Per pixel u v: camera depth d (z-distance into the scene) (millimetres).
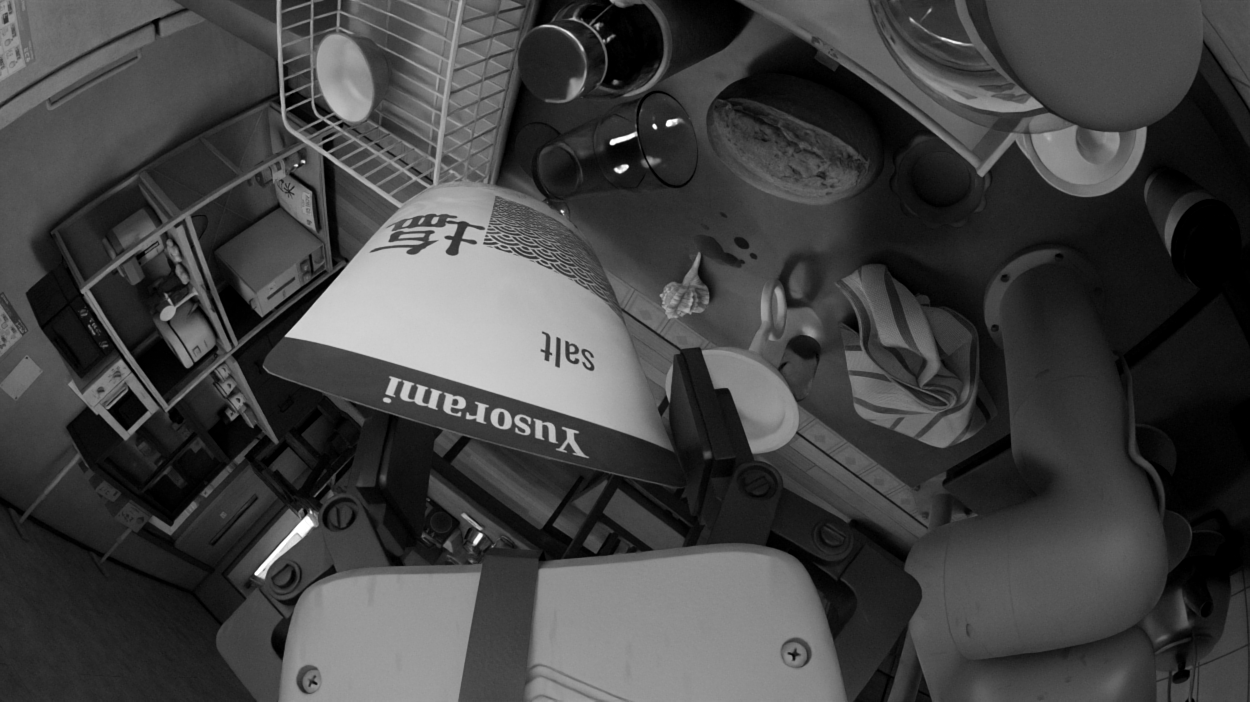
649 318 1780
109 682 1138
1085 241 307
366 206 2230
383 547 104
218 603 3545
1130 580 141
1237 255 155
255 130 1966
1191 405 294
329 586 80
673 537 1781
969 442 492
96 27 640
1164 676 345
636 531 1896
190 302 1873
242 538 3984
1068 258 317
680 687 68
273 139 2049
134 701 1197
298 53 642
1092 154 216
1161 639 305
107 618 1586
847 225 432
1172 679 269
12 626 764
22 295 1153
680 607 78
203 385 2580
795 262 485
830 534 105
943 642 225
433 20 498
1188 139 199
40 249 1168
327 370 113
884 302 421
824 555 102
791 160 346
